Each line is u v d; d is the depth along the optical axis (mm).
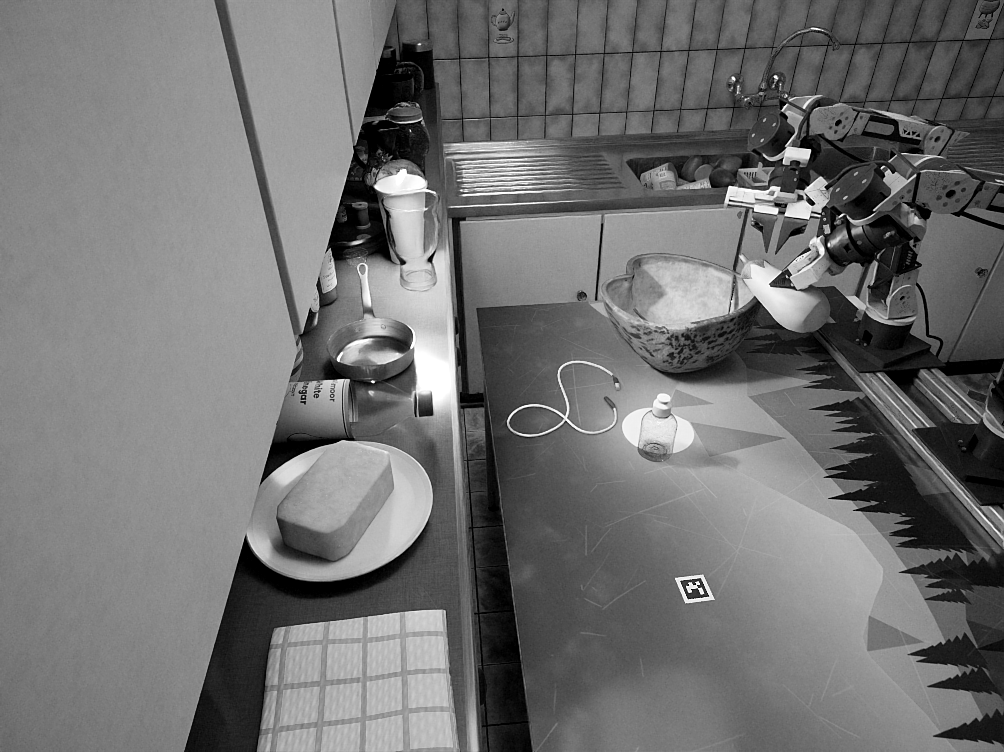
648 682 876
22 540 177
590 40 2236
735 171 2244
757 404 1343
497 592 1826
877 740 811
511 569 1026
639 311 1567
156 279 267
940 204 846
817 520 1094
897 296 1316
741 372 1433
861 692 860
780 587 991
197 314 308
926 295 2320
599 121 2400
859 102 2440
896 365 1365
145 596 241
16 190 184
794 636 926
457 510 691
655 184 2127
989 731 817
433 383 871
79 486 205
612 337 1555
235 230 370
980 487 1085
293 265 502
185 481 282
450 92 2297
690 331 1295
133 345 245
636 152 2372
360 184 1478
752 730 824
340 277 1118
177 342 284
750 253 2161
